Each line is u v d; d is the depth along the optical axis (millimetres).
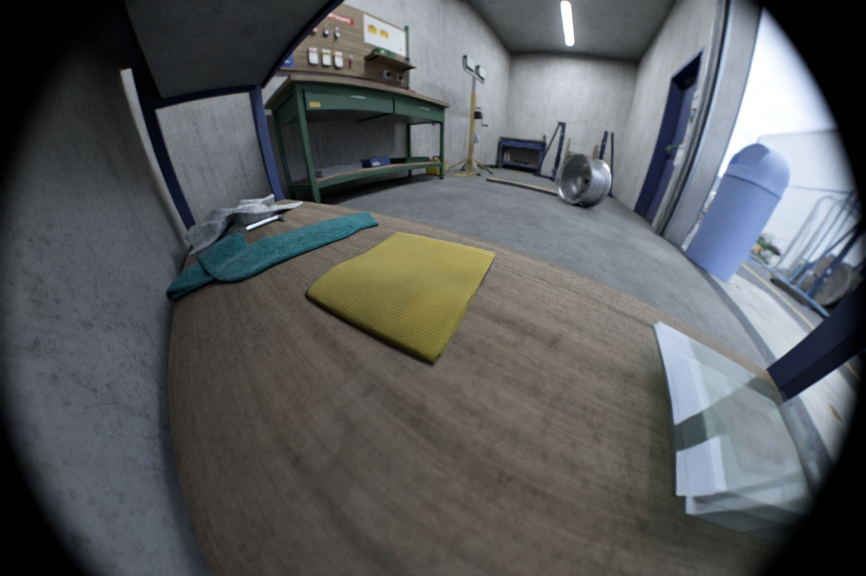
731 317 369
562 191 1670
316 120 1159
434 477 75
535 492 64
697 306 446
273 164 568
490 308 166
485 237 810
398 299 158
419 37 1421
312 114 965
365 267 199
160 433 77
